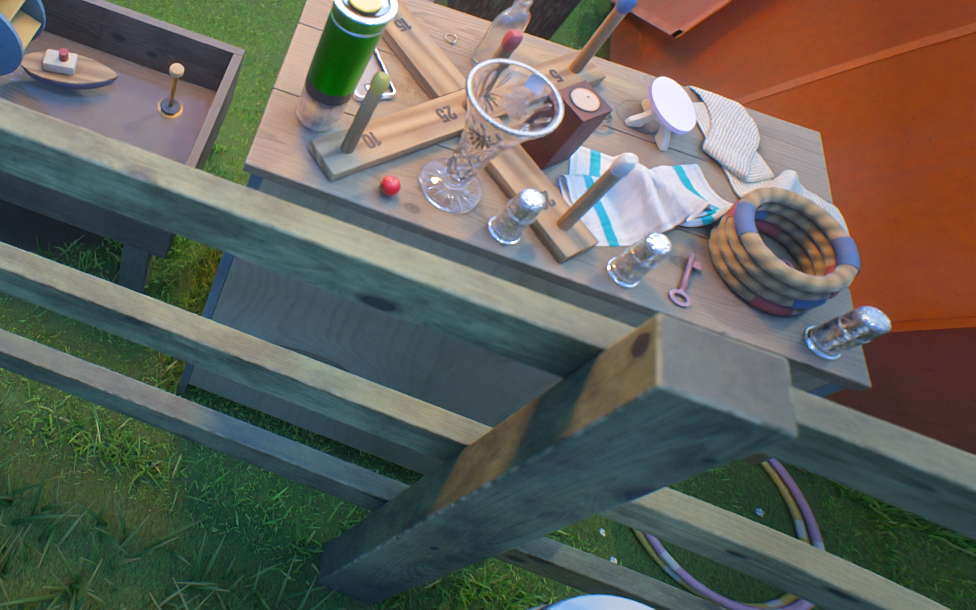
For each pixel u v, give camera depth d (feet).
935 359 5.192
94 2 6.144
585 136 3.682
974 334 4.929
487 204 3.635
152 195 2.859
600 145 3.941
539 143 3.750
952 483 2.631
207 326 3.731
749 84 6.949
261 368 3.681
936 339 5.053
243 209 2.792
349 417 3.779
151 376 6.026
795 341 3.451
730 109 4.178
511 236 3.487
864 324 3.239
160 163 2.853
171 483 5.617
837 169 5.912
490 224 3.561
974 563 6.188
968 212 5.160
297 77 3.916
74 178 2.939
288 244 2.819
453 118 3.815
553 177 3.782
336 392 3.644
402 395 3.683
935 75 5.833
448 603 5.429
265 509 5.608
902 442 2.669
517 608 5.455
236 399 5.729
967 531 2.804
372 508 4.650
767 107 6.660
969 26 5.897
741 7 7.539
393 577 4.662
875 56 6.223
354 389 3.664
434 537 3.894
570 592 5.579
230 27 8.227
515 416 3.176
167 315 3.733
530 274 3.540
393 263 2.757
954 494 2.671
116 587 5.147
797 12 7.040
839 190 5.792
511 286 2.774
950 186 5.311
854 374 3.400
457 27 4.283
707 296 3.519
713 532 3.486
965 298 4.891
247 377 3.809
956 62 5.798
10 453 5.580
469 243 3.506
